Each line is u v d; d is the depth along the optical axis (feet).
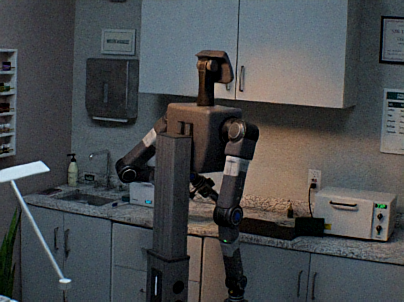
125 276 12.098
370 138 11.833
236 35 11.638
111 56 13.928
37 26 13.159
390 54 11.534
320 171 12.242
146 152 10.600
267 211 12.678
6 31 12.362
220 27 11.751
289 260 10.779
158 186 9.749
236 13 11.610
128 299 12.108
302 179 12.412
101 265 12.298
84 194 13.893
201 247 11.433
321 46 11.030
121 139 13.962
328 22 10.951
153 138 10.534
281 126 12.516
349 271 10.370
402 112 11.513
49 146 13.814
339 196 11.050
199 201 13.261
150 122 13.653
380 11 11.602
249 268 11.080
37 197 12.999
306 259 10.657
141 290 11.902
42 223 12.796
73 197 13.807
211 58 9.932
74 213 12.464
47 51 13.511
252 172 12.816
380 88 11.699
